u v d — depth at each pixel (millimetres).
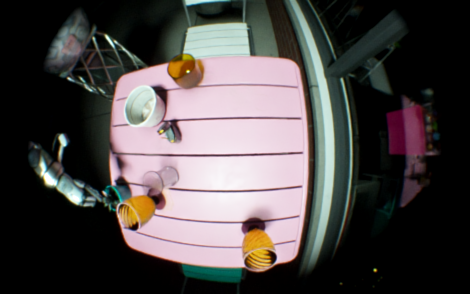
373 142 1070
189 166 340
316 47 647
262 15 1144
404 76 1148
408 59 942
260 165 341
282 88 352
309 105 699
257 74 354
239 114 348
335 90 587
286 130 346
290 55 858
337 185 564
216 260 324
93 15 1071
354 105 1090
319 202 581
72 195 124
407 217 991
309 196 687
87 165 1045
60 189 106
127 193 311
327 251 537
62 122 1076
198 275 571
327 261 532
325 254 536
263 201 336
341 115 580
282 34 923
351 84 1104
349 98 1094
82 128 1070
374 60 1138
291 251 326
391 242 970
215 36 648
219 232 331
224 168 341
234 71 354
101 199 182
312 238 569
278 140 345
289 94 351
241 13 1144
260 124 347
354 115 1084
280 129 346
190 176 339
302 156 343
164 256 323
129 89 352
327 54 600
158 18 1149
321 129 601
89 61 262
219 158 342
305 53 624
